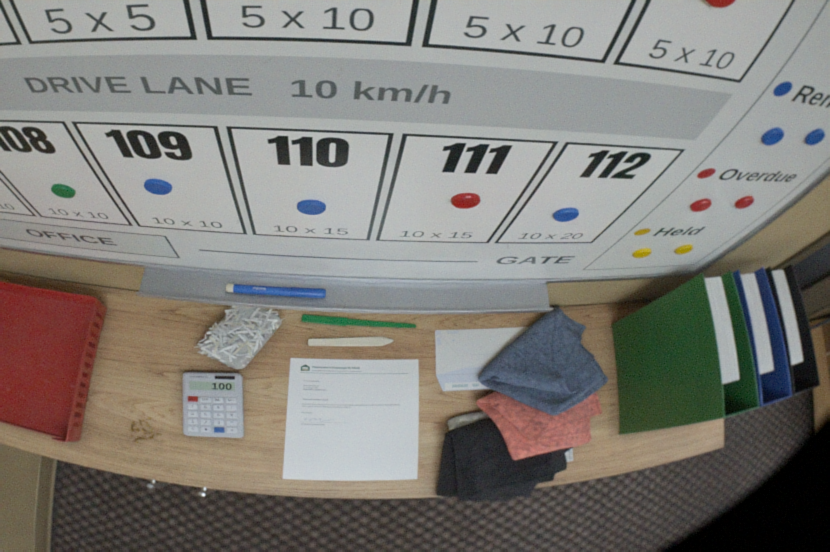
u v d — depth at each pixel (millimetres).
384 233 622
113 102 430
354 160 488
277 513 1183
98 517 1110
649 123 410
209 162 505
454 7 324
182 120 448
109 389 800
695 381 564
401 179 513
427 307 737
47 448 695
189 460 711
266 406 795
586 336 873
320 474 701
